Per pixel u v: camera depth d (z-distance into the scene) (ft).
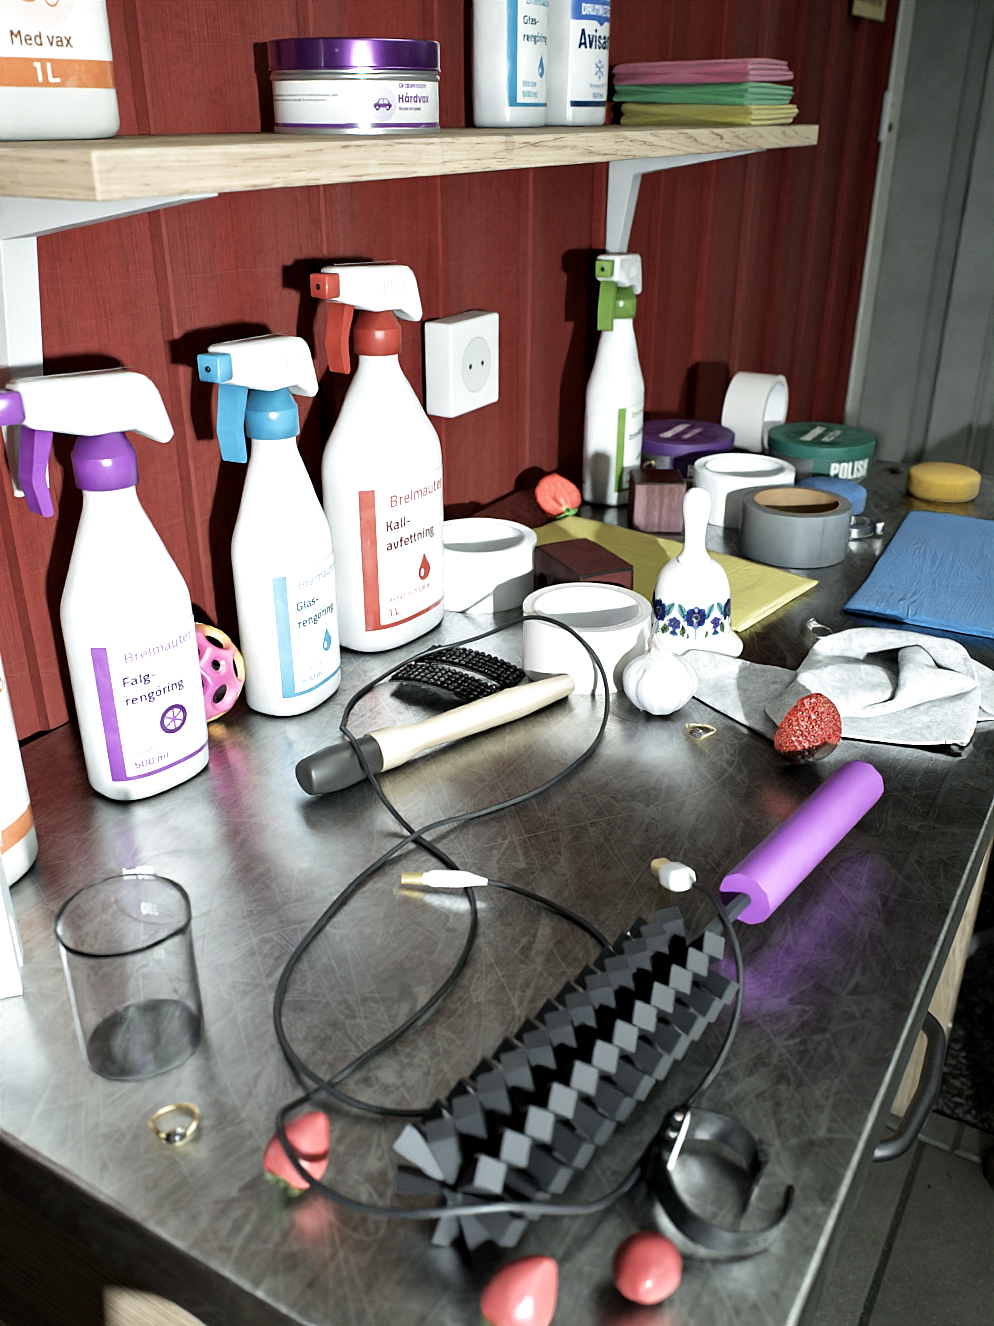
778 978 1.815
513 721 2.574
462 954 1.849
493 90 3.162
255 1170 1.486
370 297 2.589
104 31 1.968
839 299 7.352
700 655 2.776
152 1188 1.461
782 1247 1.386
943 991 4.870
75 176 1.575
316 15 2.757
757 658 2.871
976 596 3.198
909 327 10.723
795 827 1.961
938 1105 5.297
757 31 5.218
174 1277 1.419
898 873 2.065
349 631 2.865
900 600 3.155
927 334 10.702
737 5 4.852
